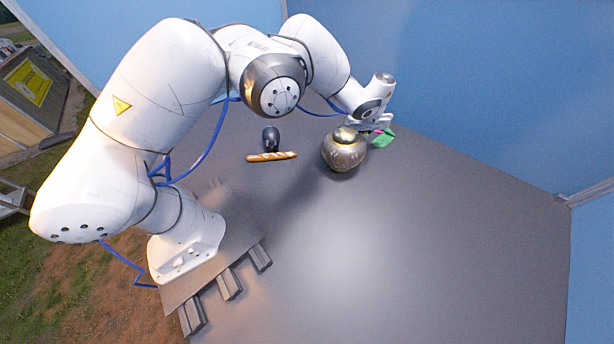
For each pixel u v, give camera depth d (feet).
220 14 3.129
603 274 1.318
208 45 0.708
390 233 1.862
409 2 2.196
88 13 2.161
